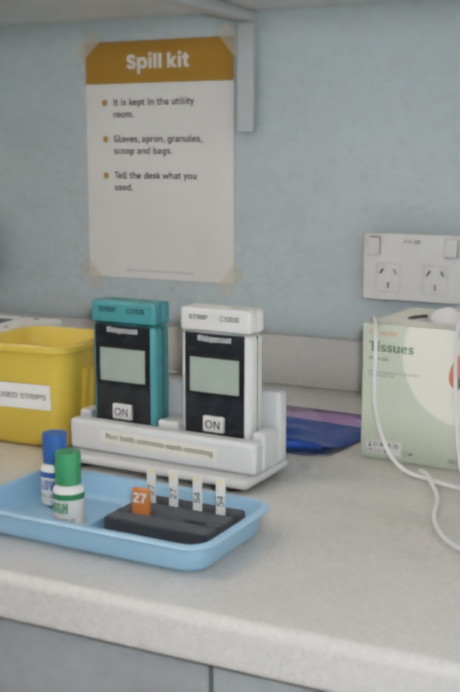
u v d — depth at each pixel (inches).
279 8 48.70
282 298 51.44
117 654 27.96
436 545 30.28
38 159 56.20
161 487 32.92
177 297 53.91
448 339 36.74
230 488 35.08
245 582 27.66
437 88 46.66
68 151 55.33
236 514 30.28
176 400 38.12
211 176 51.98
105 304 37.63
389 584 27.54
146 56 52.47
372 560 29.16
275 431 36.05
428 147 47.24
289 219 50.63
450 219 47.33
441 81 46.54
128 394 37.73
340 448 40.22
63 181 55.75
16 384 39.97
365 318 49.78
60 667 28.86
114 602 26.80
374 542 30.51
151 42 52.23
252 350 35.30
